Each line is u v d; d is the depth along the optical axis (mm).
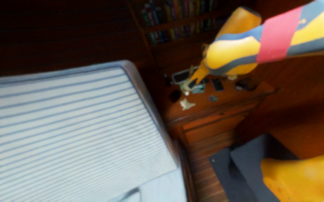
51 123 289
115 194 548
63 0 587
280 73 617
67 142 329
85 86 266
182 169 719
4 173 333
